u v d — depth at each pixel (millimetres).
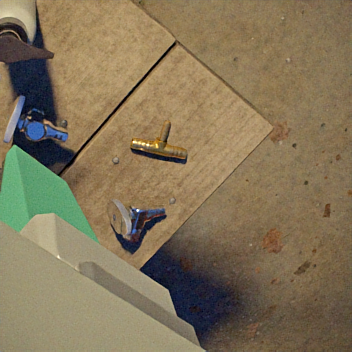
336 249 1855
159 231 728
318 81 1593
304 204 1755
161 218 721
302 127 1643
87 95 636
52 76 619
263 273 1833
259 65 1538
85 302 56
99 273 65
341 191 1764
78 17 599
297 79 1578
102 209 699
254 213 1731
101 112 648
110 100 644
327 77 1594
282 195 1725
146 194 703
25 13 482
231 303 1853
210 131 685
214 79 659
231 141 696
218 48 1496
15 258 52
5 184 104
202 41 1479
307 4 1493
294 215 1764
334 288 1924
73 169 670
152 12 1421
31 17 487
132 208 679
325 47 1555
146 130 668
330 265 1878
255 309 1889
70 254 70
